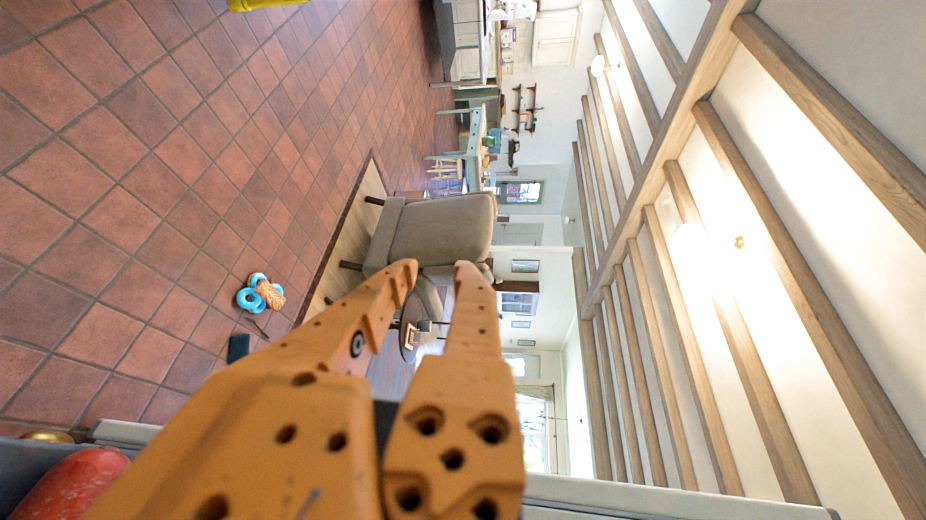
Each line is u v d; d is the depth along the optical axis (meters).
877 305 1.239
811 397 1.495
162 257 1.096
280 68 1.618
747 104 1.965
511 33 5.313
